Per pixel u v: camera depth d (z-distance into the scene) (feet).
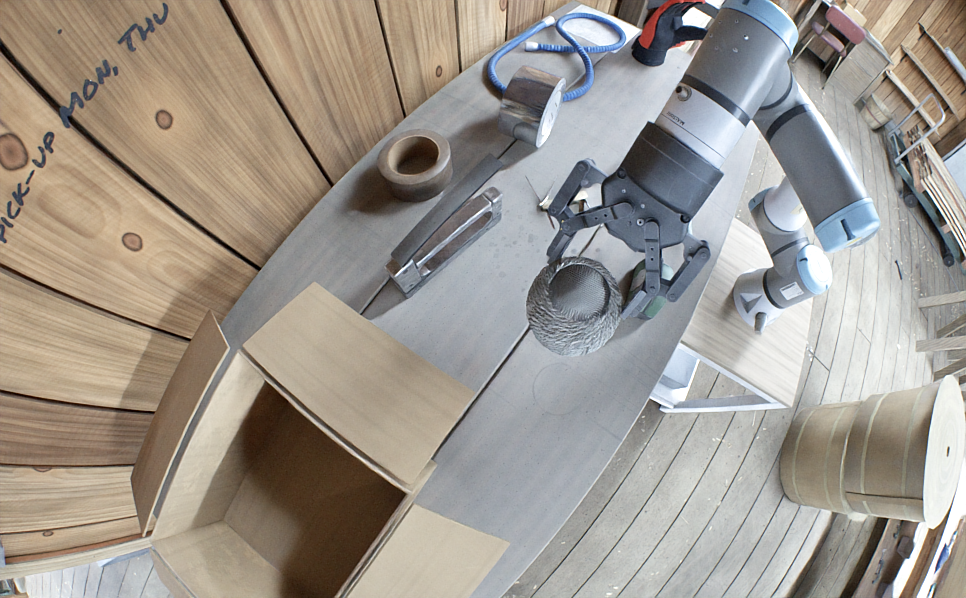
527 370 1.490
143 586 2.912
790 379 1.962
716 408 2.826
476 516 1.316
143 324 1.140
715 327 2.074
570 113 1.897
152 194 0.901
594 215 0.949
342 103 1.500
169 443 0.878
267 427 1.347
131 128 0.676
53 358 0.671
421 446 0.946
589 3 2.755
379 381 1.034
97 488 1.013
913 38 3.193
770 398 2.009
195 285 1.333
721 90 0.596
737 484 3.734
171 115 0.794
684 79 0.669
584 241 1.658
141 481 0.867
